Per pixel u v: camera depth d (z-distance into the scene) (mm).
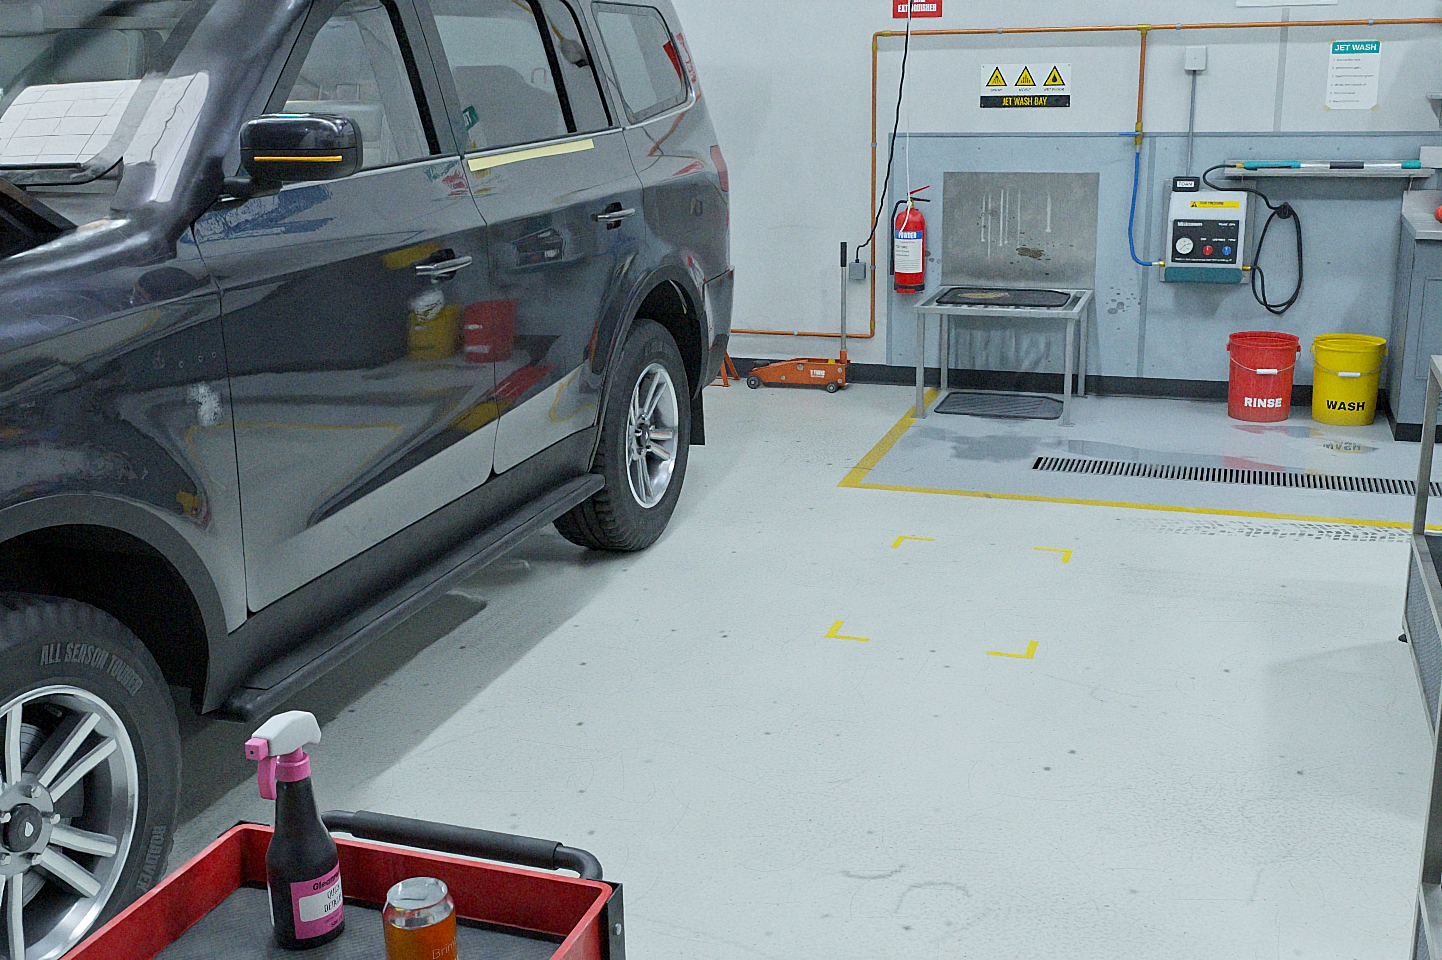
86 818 2787
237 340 2945
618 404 4844
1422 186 6716
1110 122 7074
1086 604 4640
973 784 3519
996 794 3469
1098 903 3020
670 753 3706
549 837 3318
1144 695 3982
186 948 1560
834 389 7567
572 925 1564
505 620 4604
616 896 1532
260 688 3111
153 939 1547
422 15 3809
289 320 3102
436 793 3527
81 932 2685
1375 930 2909
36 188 4446
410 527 3671
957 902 3033
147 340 2704
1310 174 6826
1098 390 7410
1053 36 7057
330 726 3894
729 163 7722
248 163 2922
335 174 2892
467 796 3510
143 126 2963
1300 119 6808
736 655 4301
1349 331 6969
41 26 3553
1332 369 6687
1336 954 2835
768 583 4880
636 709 3959
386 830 1700
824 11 7369
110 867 2767
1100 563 5005
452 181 3791
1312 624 4444
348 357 3314
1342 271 6912
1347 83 6708
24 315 2453
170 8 5218
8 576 2920
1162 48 6918
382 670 4246
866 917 2987
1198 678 4082
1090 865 3160
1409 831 3270
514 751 3733
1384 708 3875
